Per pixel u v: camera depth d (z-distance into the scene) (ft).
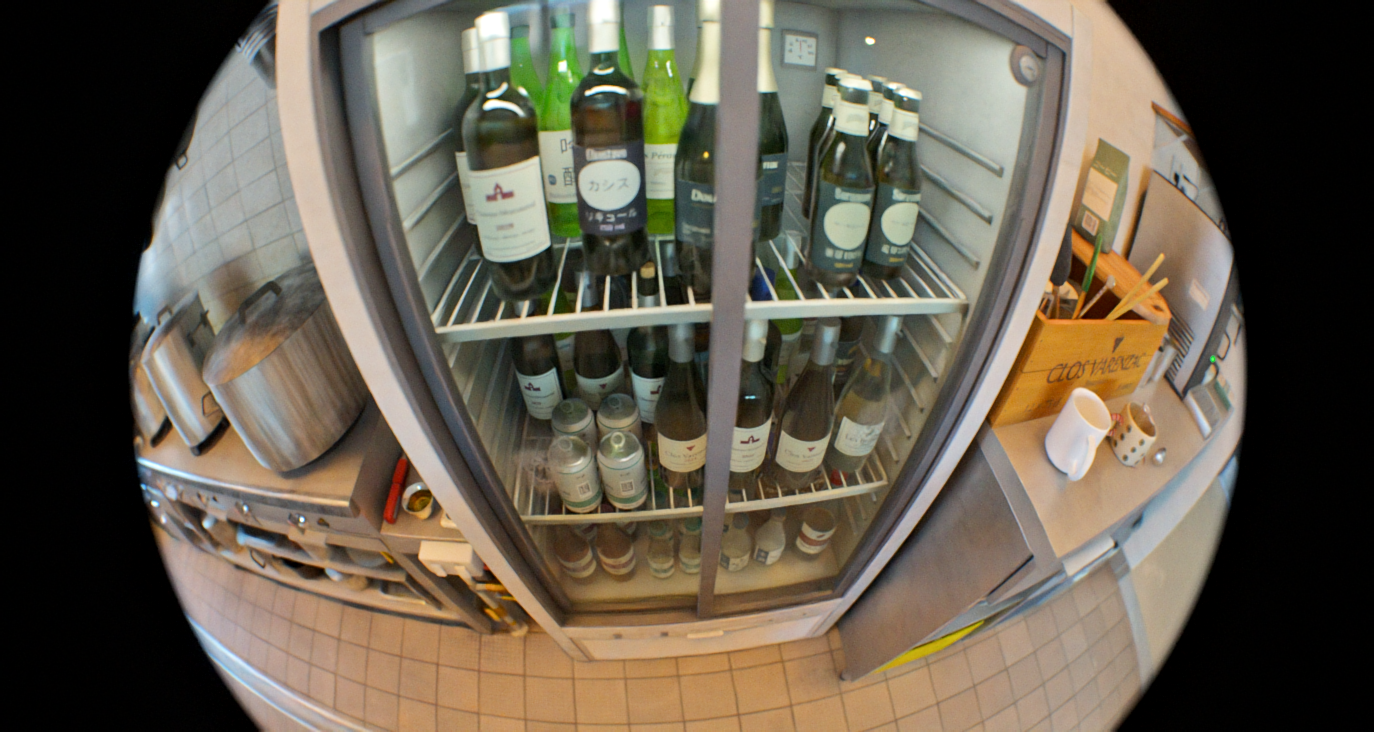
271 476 1.983
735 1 0.698
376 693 2.918
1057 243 1.119
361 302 1.031
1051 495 1.438
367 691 2.897
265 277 2.788
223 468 1.928
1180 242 1.574
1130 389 1.827
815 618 3.244
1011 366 1.588
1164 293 1.897
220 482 1.829
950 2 0.655
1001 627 3.532
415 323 1.223
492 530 1.857
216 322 2.873
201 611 2.436
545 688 3.394
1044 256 1.153
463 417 1.508
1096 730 1.835
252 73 1.456
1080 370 1.580
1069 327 1.377
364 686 2.933
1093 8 1.004
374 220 0.982
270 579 3.523
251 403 1.560
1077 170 0.927
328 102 0.668
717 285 1.173
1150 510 3.081
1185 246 1.520
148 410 1.668
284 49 0.478
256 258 2.628
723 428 1.537
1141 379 1.788
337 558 2.898
